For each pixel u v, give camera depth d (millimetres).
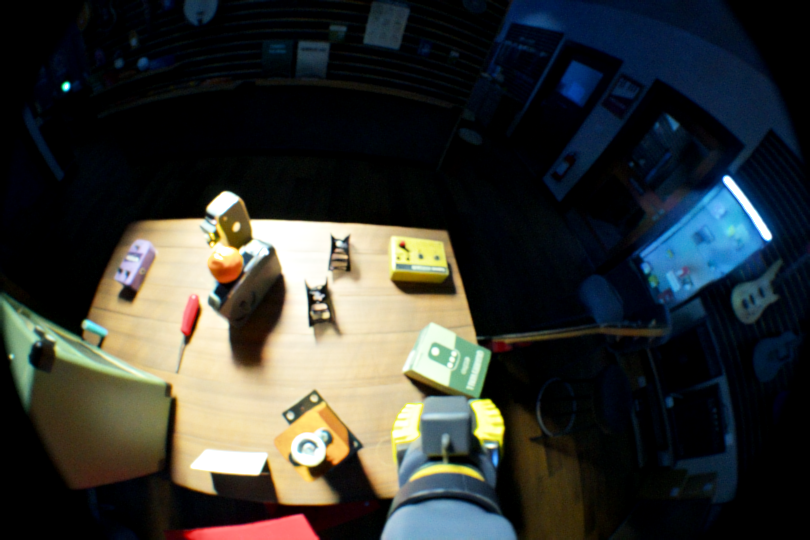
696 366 670
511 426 1001
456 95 1556
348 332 410
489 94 3311
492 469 72
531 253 1908
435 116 1730
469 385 344
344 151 1897
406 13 979
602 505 635
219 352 309
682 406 677
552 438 977
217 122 1337
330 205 1591
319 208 1548
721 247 688
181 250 382
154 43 545
